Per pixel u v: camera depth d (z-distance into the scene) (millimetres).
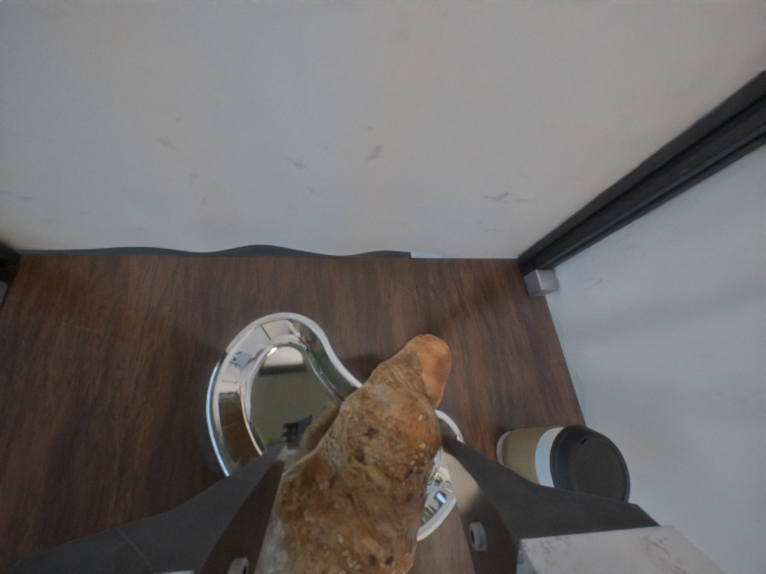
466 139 210
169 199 225
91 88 146
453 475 106
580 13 144
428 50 151
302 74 153
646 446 286
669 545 60
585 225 310
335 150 198
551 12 143
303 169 215
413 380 118
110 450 226
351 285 329
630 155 240
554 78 174
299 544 92
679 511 261
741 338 220
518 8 140
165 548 60
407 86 166
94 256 273
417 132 200
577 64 167
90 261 270
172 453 235
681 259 253
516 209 292
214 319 280
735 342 224
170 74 151
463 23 143
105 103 154
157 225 254
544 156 228
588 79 174
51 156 183
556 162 235
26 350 235
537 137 212
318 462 109
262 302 297
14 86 144
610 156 238
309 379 281
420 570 250
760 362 215
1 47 128
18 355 233
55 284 257
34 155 181
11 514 201
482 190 264
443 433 278
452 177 246
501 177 249
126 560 57
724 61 172
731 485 230
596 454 217
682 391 260
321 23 132
